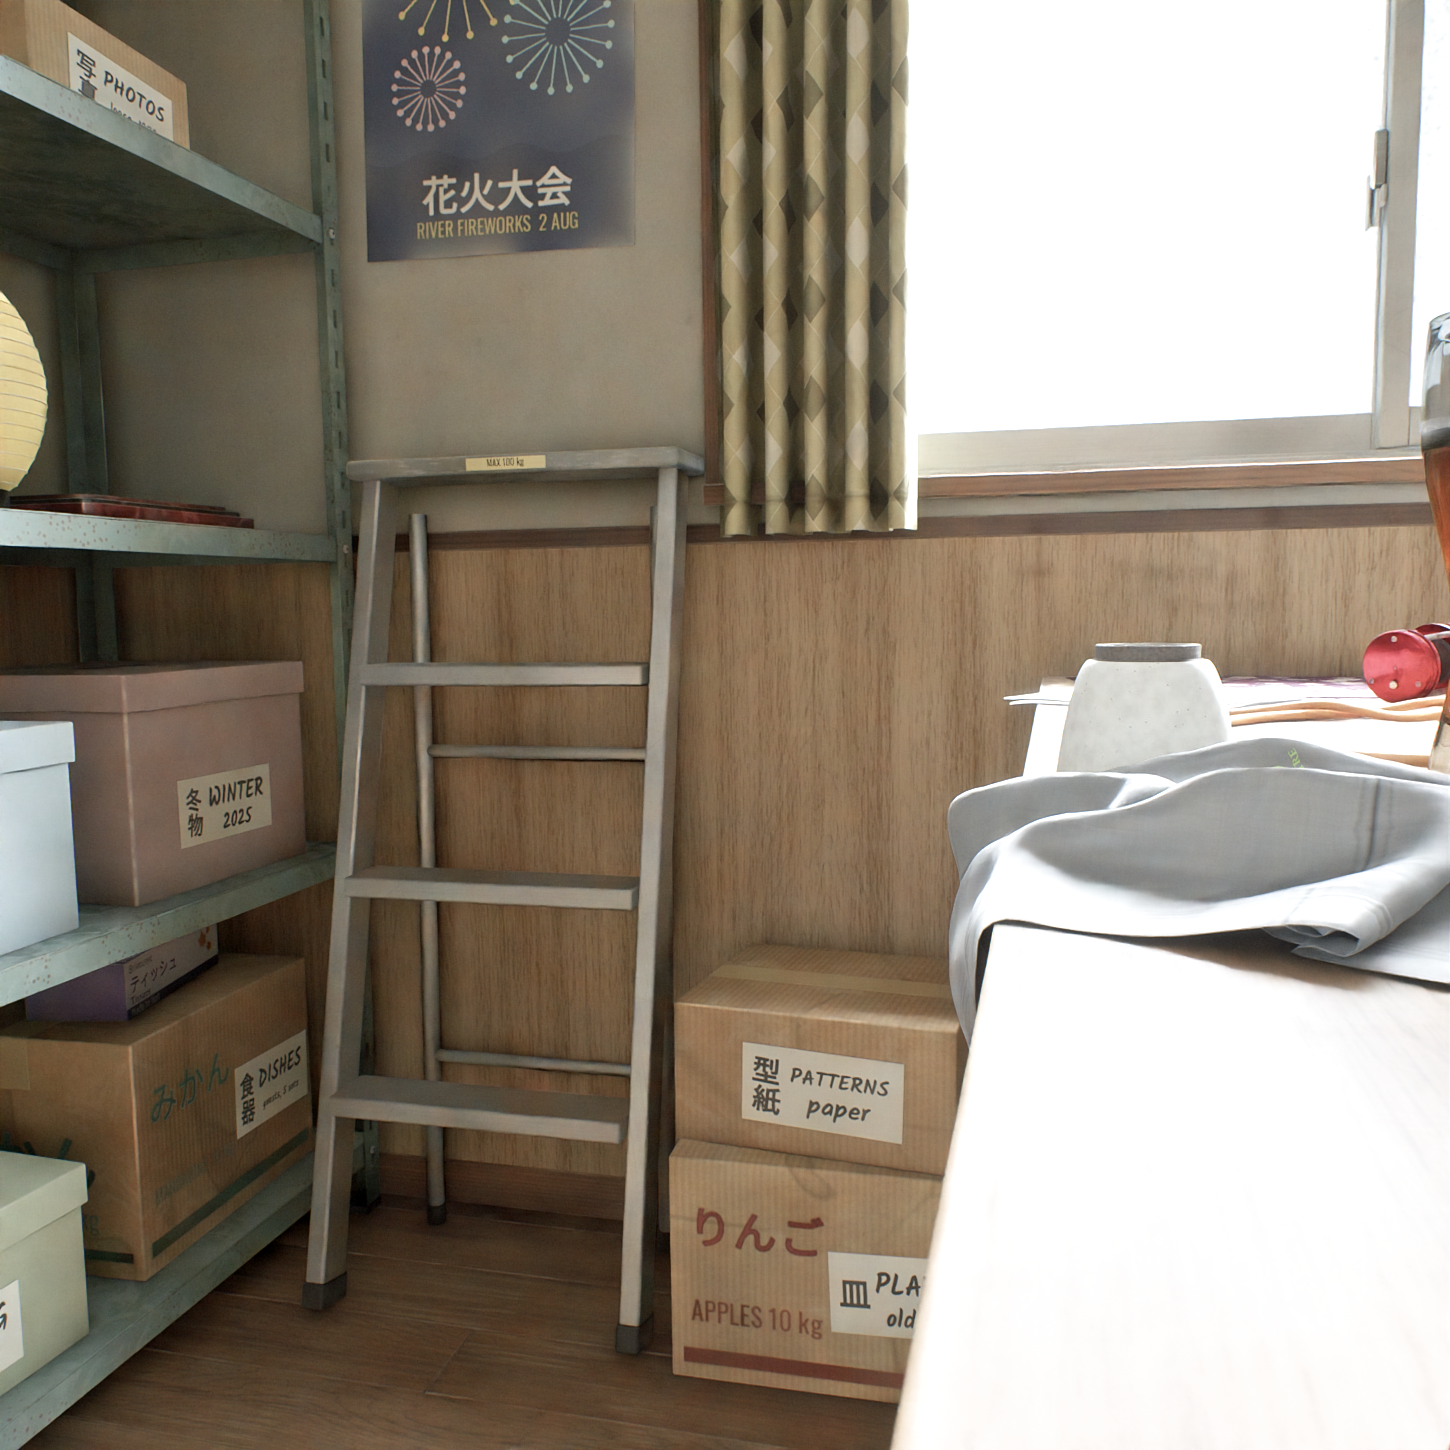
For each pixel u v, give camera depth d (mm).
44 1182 1209
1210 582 1426
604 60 1537
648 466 1456
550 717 1641
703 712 1589
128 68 1365
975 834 508
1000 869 420
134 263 1688
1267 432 1506
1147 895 380
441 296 1622
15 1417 1137
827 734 1553
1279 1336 157
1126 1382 149
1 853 1159
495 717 1660
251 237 1641
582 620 1617
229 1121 1503
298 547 1544
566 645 1625
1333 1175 200
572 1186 1701
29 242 1638
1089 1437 139
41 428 1206
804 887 1580
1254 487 1401
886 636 1523
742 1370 1330
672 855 1619
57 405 1710
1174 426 1531
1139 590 1446
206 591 1749
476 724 1668
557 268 1580
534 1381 1342
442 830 1696
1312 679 1336
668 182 1534
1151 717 574
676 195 1534
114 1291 1342
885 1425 1263
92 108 1208
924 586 1505
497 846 1679
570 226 1569
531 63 1560
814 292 1424
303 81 1639
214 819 1455
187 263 1668
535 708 1645
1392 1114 224
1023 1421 142
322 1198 1477
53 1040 1353
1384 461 1352
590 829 1643
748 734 1578
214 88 1671
